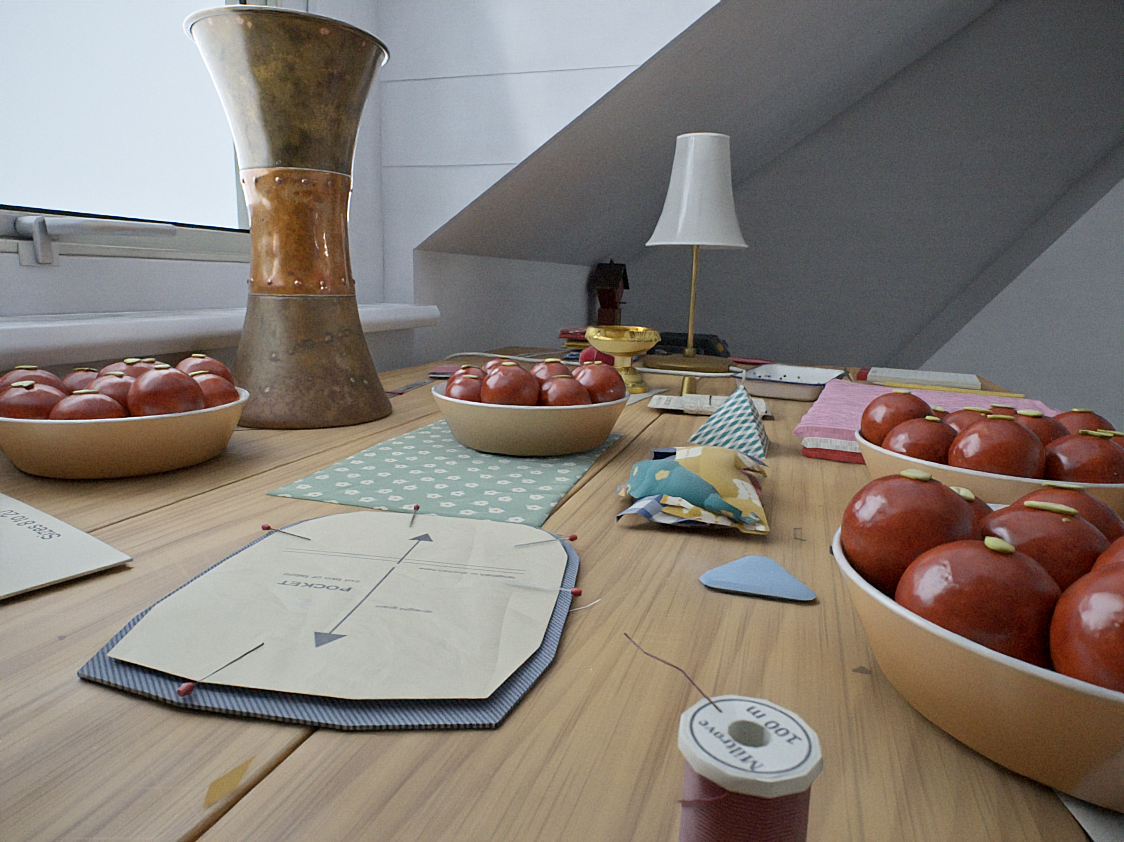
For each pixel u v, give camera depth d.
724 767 0.115
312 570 0.286
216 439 0.448
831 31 1.215
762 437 0.523
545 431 0.475
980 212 1.863
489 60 0.959
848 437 0.506
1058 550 0.206
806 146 1.965
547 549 0.316
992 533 0.219
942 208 1.889
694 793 0.121
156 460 0.417
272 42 0.509
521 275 1.459
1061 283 1.507
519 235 1.284
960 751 0.193
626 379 0.787
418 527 0.339
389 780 0.175
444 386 0.553
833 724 0.203
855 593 0.210
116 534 0.330
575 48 0.921
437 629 0.243
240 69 0.520
